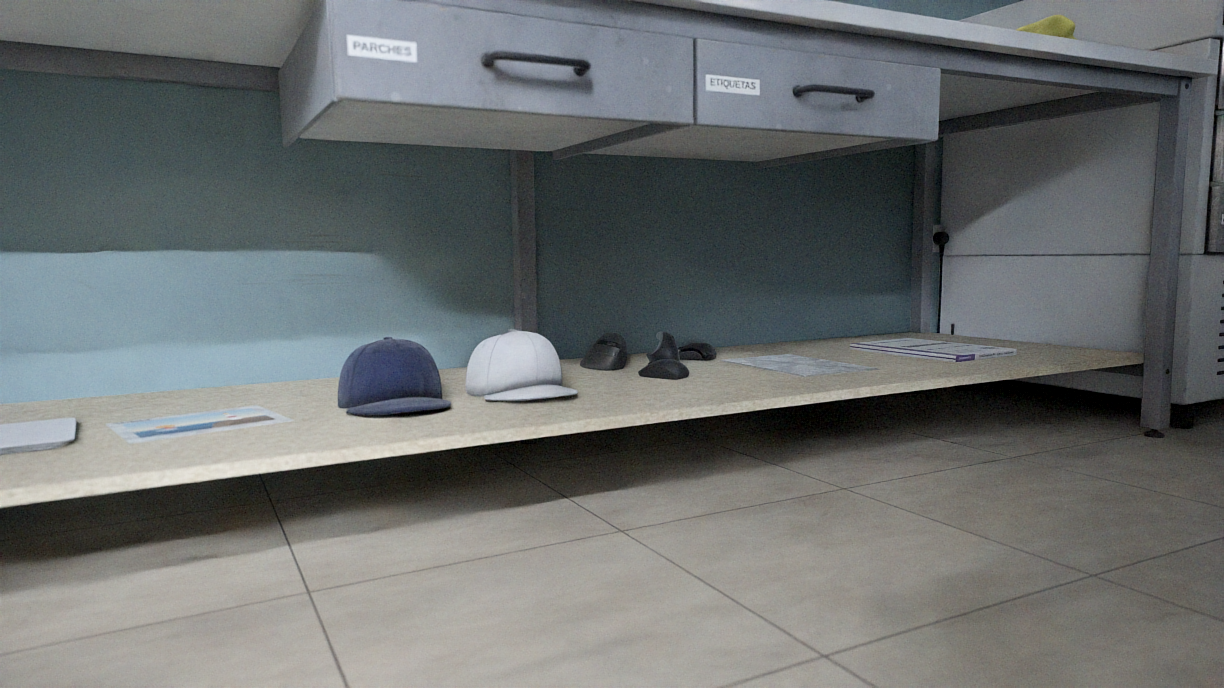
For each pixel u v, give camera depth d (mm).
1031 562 1135
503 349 1404
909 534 1247
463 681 836
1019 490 1467
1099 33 2027
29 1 1158
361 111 1141
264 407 1358
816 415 2138
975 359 1814
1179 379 1914
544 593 1046
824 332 2328
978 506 1379
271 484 1563
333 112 1148
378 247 1732
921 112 1416
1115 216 2017
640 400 1375
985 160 2319
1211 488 1474
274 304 1648
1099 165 2043
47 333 1480
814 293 2298
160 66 1465
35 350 1475
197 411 1332
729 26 1235
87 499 1489
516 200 1793
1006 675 839
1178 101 1770
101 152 1494
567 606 1007
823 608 994
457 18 1032
